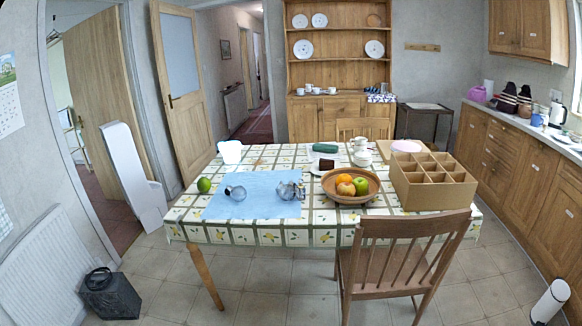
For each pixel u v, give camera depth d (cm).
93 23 152.6
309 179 114.8
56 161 105.3
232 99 412.7
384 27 242.2
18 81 69.2
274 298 135.7
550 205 109.4
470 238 162.9
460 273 135.7
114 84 179.8
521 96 156.1
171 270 154.7
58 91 297.1
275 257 167.1
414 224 65.0
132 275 147.1
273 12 246.6
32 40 71.8
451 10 224.7
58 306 82.8
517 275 120.6
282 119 304.9
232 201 100.9
